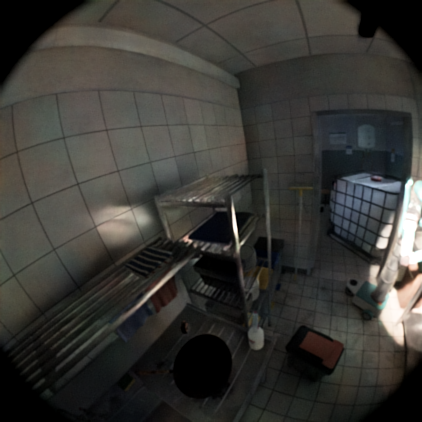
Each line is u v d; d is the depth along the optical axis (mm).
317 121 1520
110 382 618
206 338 822
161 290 878
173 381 672
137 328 743
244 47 1039
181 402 564
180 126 1027
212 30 778
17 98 277
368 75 919
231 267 1105
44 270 464
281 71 1350
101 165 648
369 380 759
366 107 1087
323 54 1052
